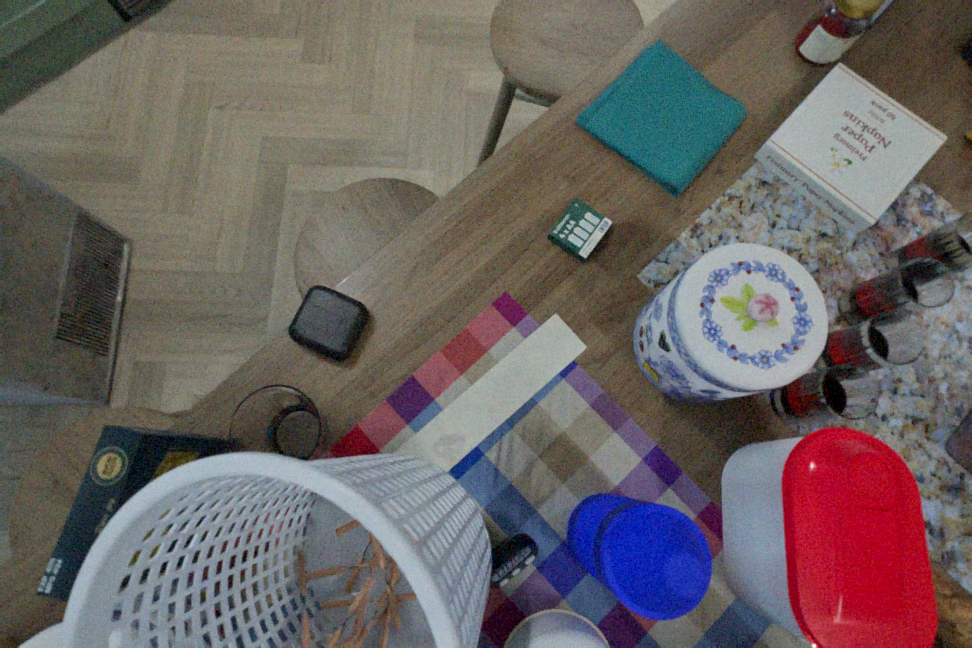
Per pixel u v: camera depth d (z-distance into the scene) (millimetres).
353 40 1868
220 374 1597
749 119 787
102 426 926
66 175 1733
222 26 1871
